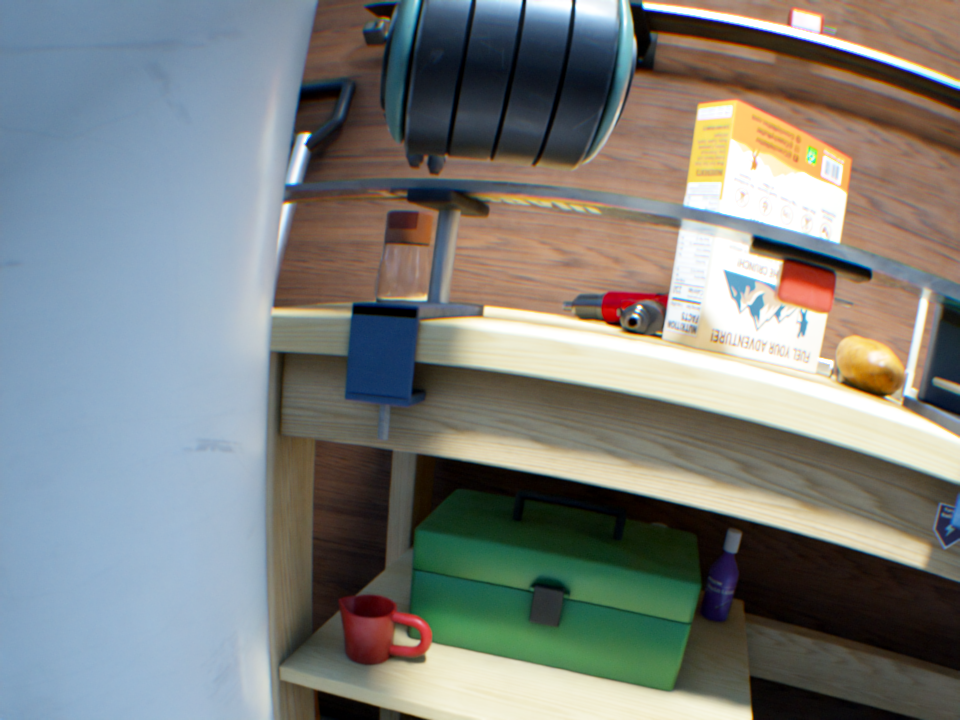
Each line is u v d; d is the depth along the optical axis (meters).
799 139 0.583
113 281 0.074
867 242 0.819
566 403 0.564
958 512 0.480
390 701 0.750
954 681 1.017
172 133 0.068
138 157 0.066
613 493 1.126
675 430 0.553
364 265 1.023
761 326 0.705
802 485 0.547
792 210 0.634
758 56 0.703
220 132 0.076
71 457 0.082
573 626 0.803
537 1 0.176
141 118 0.063
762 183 0.601
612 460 0.579
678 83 0.762
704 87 0.756
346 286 1.048
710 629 0.985
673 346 0.648
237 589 0.128
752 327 0.701
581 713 0.763
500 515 0.853
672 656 0.797
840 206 0.654
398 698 0.746
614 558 0.777
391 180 0.519
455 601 0.816
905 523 0.536
